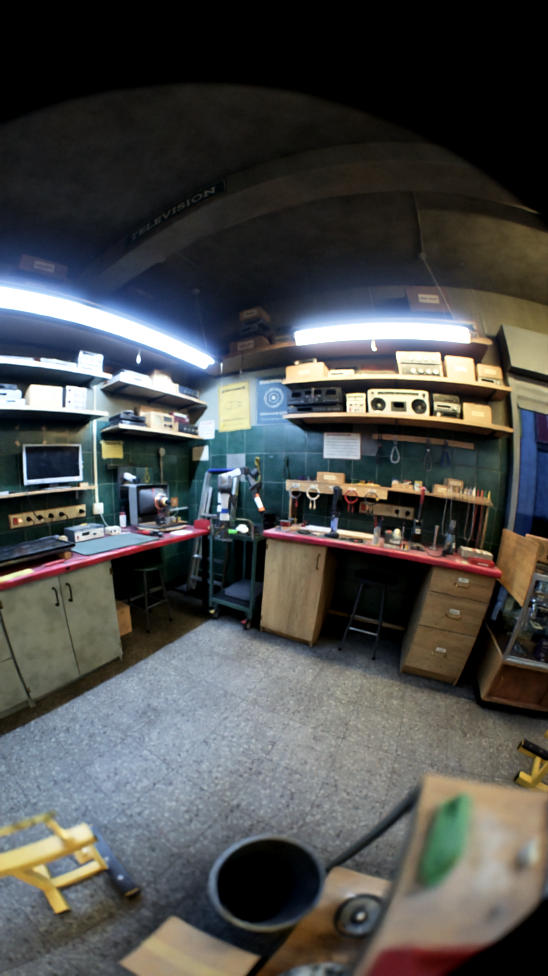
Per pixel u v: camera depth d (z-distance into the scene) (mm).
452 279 782
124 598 2592
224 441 2611
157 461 2598
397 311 1272
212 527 2179
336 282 1377
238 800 869
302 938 230
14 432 1516
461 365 1012
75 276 1335
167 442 2646
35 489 1743
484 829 142
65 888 430
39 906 326
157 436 2366
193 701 1472
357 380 1544
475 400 1168
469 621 1179
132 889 457
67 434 1832
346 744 1083
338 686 1512
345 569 2178
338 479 1859
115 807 816
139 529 2187
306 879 370
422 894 100
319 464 2110
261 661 1829
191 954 182
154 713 1373
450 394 1284
